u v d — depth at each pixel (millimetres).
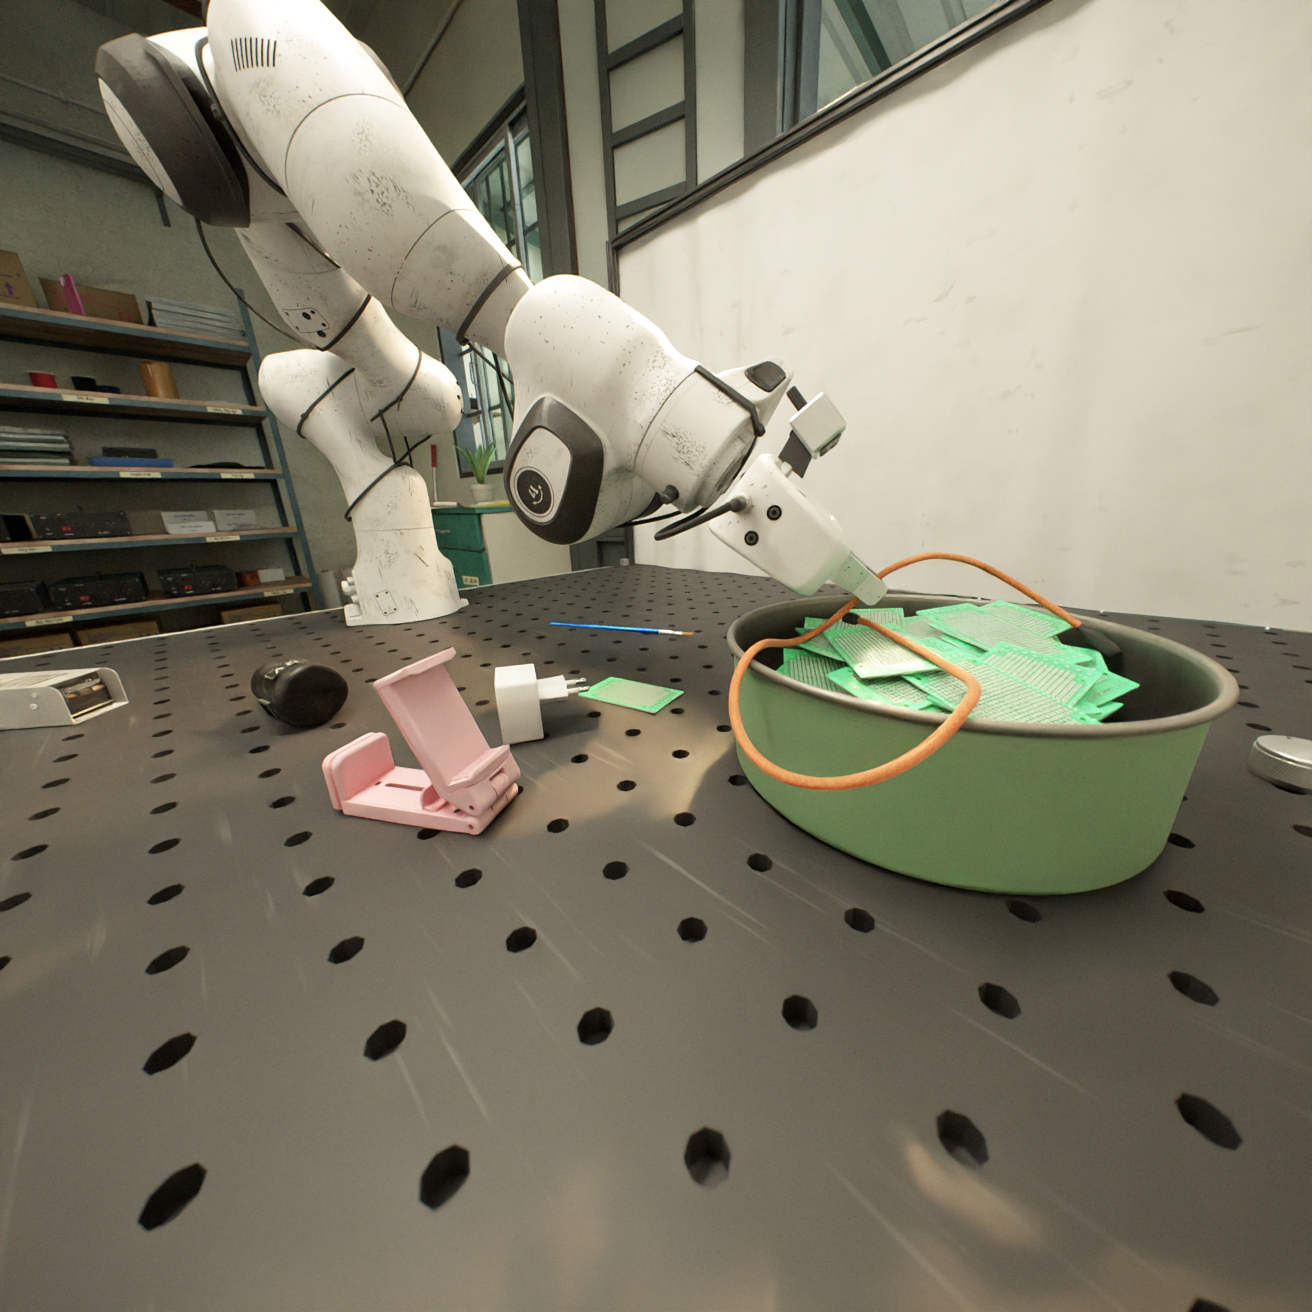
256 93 299
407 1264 112
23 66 1928
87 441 2211
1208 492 588
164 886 228
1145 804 193
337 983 178
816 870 225
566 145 1244
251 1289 109
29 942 200
